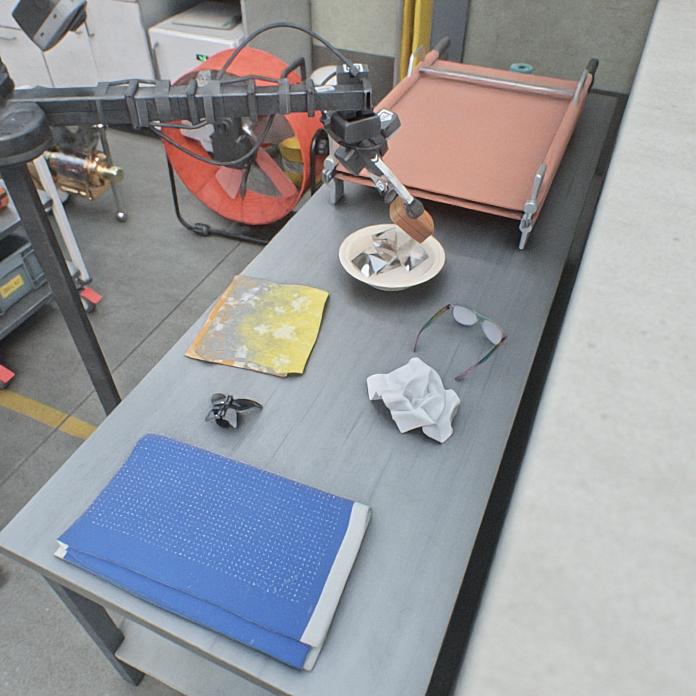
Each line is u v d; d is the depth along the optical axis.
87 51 3.159
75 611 1.139
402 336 1.278
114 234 2.774
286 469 1.043
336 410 1.136
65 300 1.270
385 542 0.948
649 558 0.407
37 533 0.959
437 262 1.369
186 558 0.908
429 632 0.852
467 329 1.293
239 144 2.360
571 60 2.852
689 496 0.440
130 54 3.059
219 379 1.192
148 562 0.902
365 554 0.934
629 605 0.384
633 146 0.823
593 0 2.663
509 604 0.385
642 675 0.355
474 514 0.982
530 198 1.401
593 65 1.978
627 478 0.451
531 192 1.425
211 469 1.012
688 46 1.095
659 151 0.813
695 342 0.553
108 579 0.895
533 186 1.379
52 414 2.028
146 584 0.884
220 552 0.915
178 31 2.879
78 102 0.950
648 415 0.493
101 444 1.081
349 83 1.016
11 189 1.087
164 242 2.729
